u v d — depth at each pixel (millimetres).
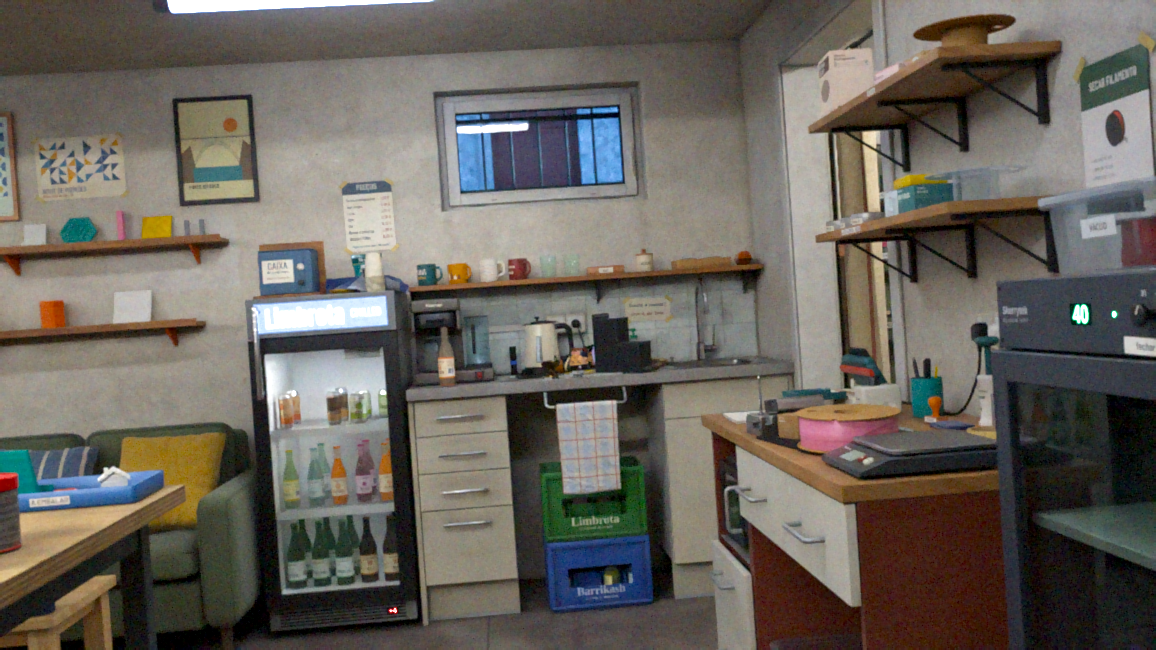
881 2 2961
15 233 4453
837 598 2504
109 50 4166
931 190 2306
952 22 2127
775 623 2493
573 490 3963
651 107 4647
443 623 4047
